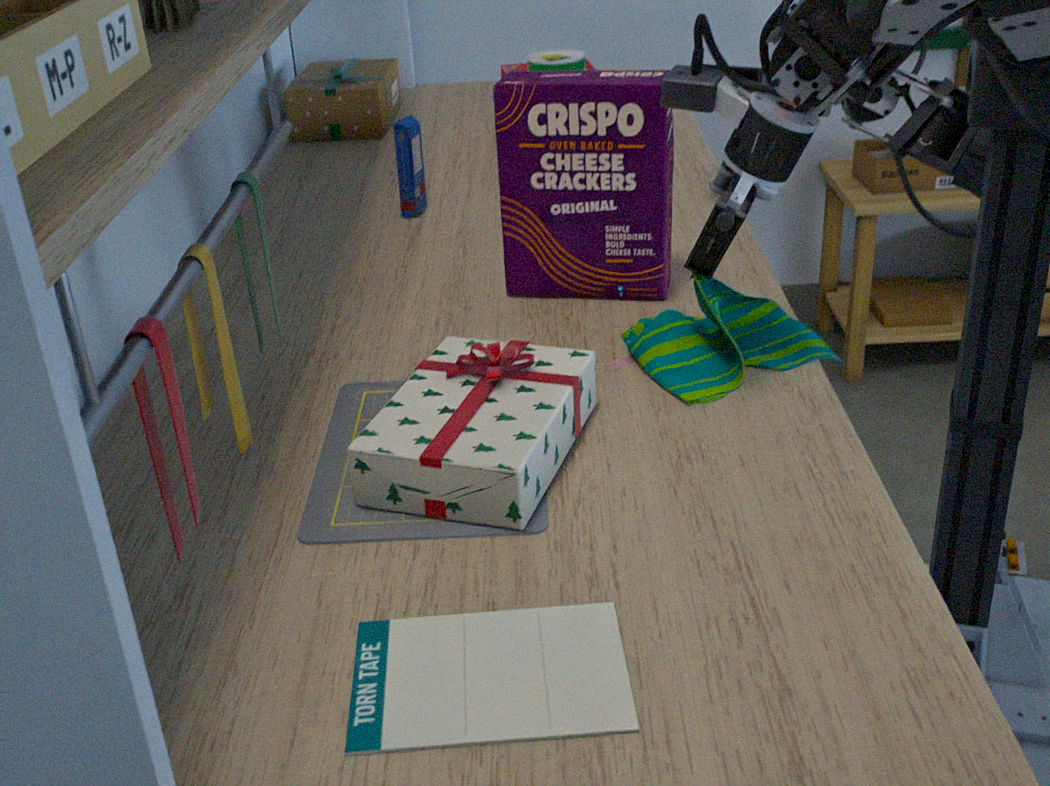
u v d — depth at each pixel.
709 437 0.909
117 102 0.701
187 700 0.675
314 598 0.753
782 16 0.832
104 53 0.697
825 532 0.790
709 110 0.899
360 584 0.764
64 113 0.633
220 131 1.495
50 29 0.621
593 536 0.799
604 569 0.765
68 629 0.536
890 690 0.654
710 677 0.670
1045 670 1.262
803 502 0.823
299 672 0.691
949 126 1.222
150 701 0.573
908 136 1.227
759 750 0.619
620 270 1.131
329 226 1.388
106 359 1.070
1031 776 0.596
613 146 1.075
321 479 0.877
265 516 0.841
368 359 1.062
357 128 1.708
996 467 1.146
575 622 0.714
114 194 0.567
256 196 0.923
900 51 0.758
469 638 0.706
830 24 0.784
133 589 0.772
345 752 0.628
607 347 1.060
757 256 1.237
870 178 2.713
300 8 1.052
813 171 3.013
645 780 0.605
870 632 0.698
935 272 3.147
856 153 2.800
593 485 0.856
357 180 1.543
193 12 0.956
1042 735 1.181
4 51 0.566
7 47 0.570
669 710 0.648
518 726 0.639
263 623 0.733
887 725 0.631
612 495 0.843
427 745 0.630
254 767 0.626
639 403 0.963
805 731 0.630
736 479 0.854
